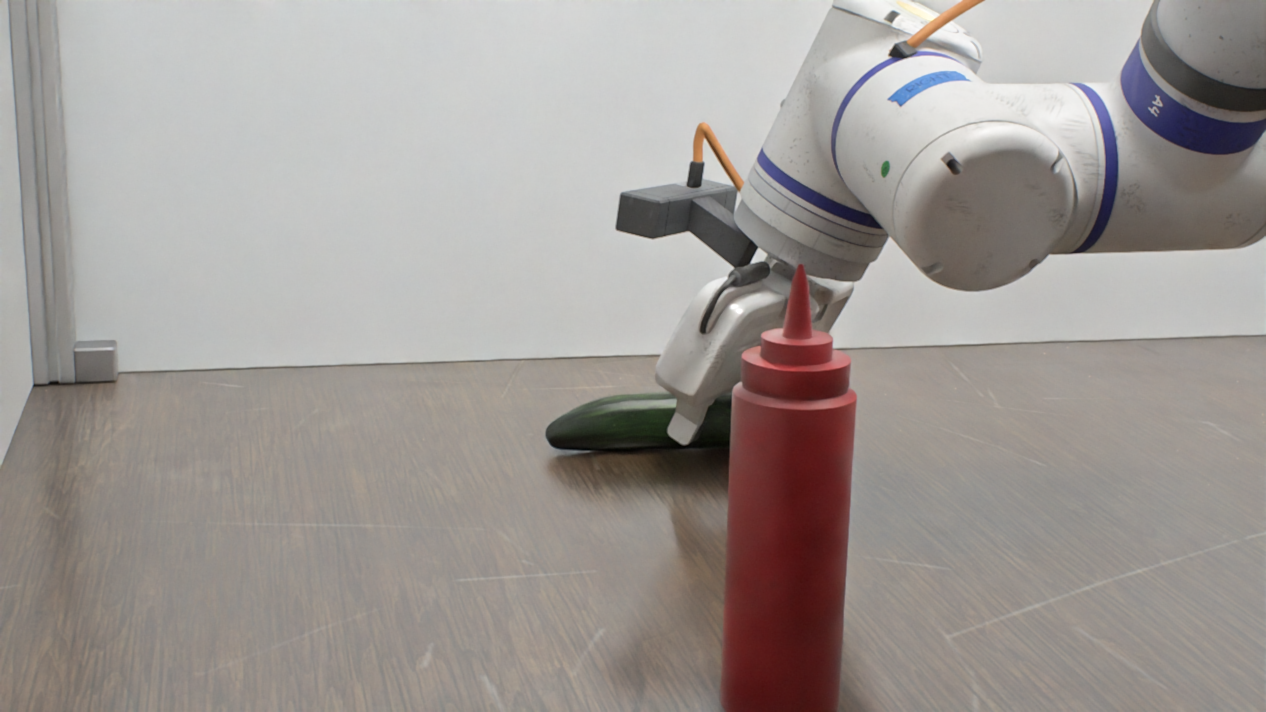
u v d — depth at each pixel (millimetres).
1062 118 978
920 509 1088
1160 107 961
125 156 1314
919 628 908
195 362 1365
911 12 1075
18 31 1248
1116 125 983
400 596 932
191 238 1340
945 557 1008
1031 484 1142
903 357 1459
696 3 1380
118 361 1351
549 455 1177
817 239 1095
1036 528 1060
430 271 1387
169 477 1114
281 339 1375
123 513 1047
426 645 872
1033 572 989
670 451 1192
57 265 1294
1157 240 1016
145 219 1329
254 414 1253
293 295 1368
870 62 1040
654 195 1140
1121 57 1471
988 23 1438
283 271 1362
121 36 1293
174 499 1074
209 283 1352
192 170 1328
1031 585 970
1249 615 936
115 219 1324
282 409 1267
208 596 926
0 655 849
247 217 1345
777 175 1098
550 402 1302
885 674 852
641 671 848
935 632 903
